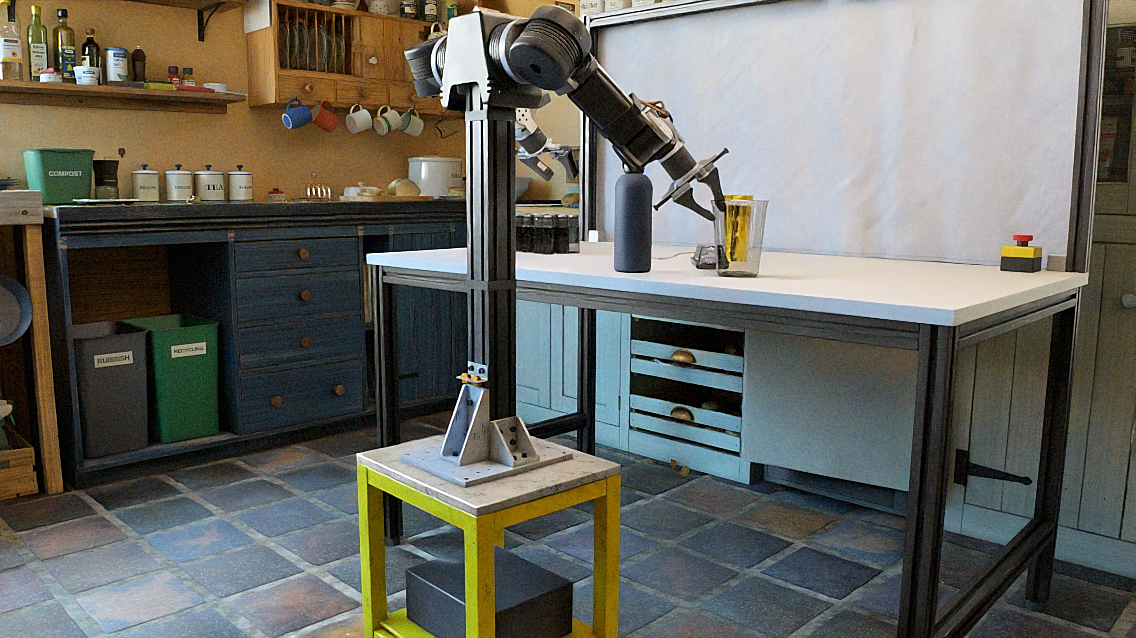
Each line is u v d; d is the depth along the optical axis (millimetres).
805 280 1645
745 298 1497
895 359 2380
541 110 4102
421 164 3884
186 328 2943
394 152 4088
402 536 2413
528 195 4222
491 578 1365
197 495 2716
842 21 2209
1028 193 1971
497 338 1516
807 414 2547
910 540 1348
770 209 2415
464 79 1443
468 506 1344
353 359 3386
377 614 1622
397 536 2361
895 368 2382
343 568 2201
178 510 2579
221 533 2412
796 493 2771
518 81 1402
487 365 1513
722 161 2514
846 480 2617
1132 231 2053
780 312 1465
